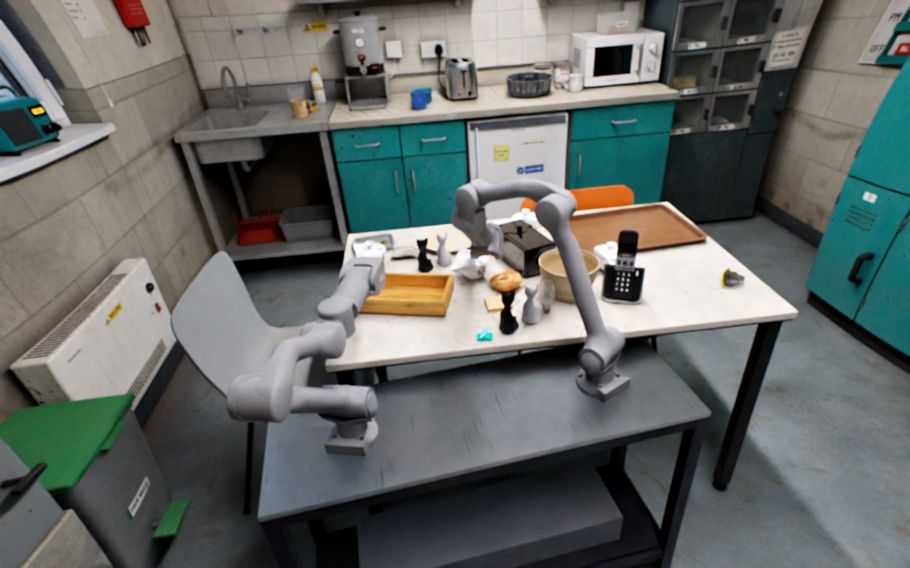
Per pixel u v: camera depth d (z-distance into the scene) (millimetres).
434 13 3005
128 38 2412
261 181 3409
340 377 1310
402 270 1641
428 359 1284
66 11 2066
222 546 1672
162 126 2595
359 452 1101
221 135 2624
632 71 2920
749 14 2987
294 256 3384
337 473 1072
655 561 1489
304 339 875
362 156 2774
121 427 1442
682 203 3311
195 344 1460
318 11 2937
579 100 2730
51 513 1258
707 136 3096
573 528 1383
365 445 1107
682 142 3098
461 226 1267
